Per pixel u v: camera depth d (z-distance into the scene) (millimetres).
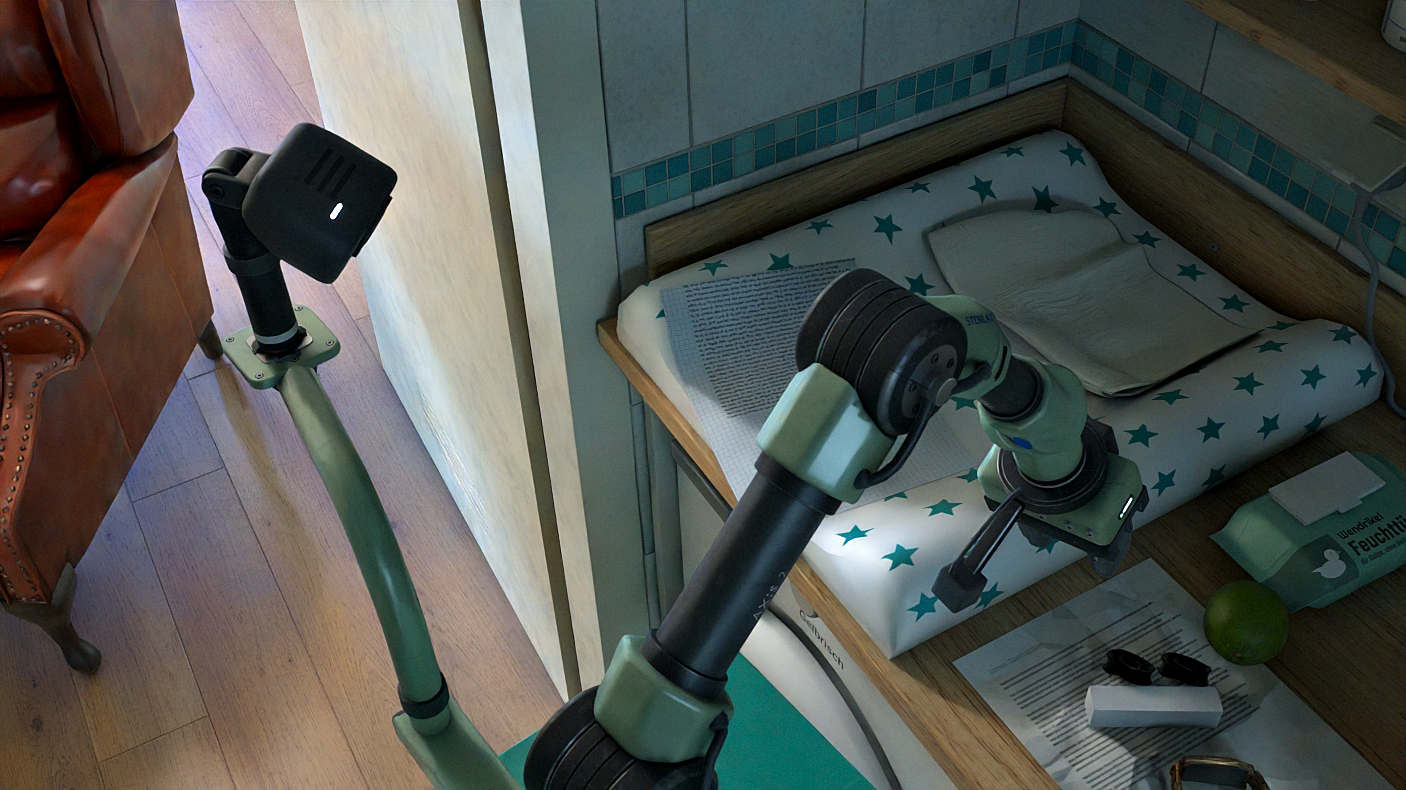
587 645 1861
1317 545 1127
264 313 879
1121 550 966
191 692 2200
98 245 2080
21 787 2080
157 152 2388
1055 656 1111
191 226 2601
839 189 1473
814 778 1030
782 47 1350
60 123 2234
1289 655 1105
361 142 2088
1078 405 842
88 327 2006
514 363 1650
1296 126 1319
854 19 1375
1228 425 1203
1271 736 1050
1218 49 1371
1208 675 1059
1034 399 800
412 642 835
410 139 1753
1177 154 1451
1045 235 1412
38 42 2168
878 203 1441
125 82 2198
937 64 1471
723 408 1295
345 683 2205
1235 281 1440
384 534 819
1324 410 1256
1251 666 1098
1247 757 1038
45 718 2171
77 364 2010
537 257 1409
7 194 2201
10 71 2167
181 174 2555
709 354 1335
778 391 1309
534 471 1777
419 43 1533
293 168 795
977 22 1462
